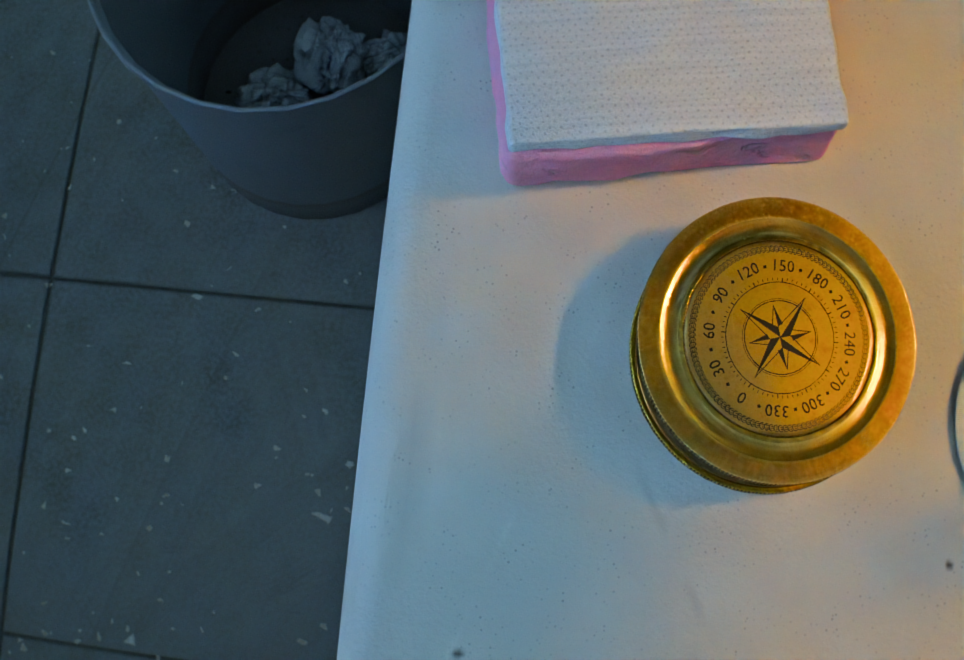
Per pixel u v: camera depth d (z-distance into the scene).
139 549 1.062
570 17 0.353
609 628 0.345
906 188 0.375
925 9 0.389
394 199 0.379
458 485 0.355
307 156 0.944
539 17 0.353
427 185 0.375
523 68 0.350
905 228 0.372
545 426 0.358
